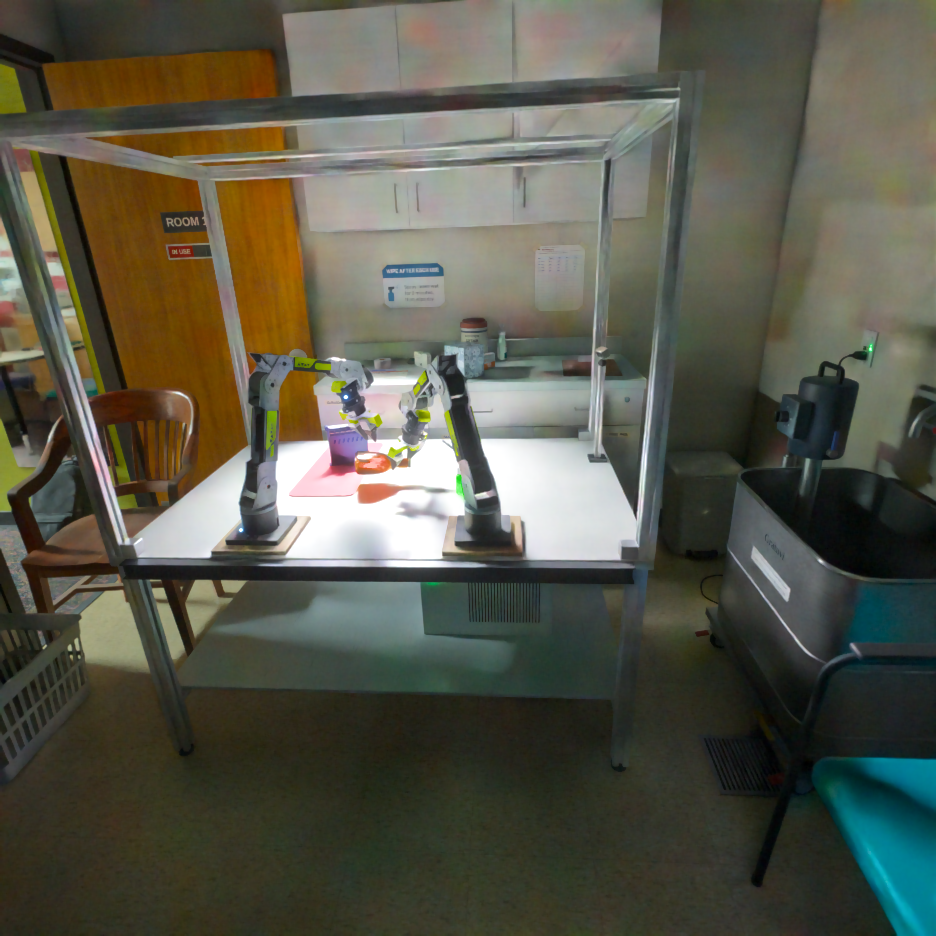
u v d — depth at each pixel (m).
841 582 1.243
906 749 1.364
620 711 1.535
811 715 1.125
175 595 2.031
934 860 0.925
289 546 1.448
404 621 1.921
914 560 1.562
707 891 1.318
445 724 1.801
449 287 2.583
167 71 2.164
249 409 2.182
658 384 1.184
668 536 2.746
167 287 2.473
